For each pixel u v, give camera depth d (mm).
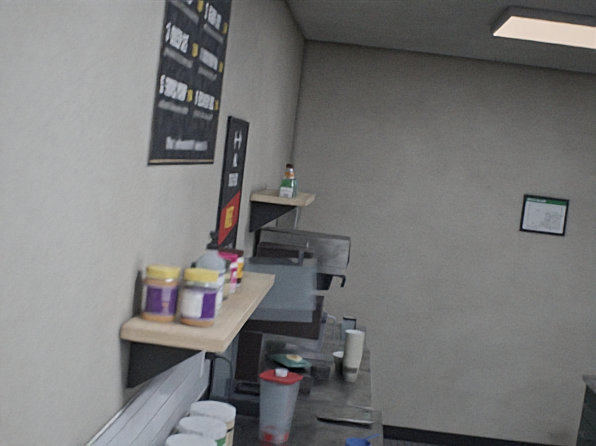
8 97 1179
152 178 2081
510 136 5819
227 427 2764
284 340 3694
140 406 2194
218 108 2854
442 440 6026
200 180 2710
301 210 5981
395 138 5886
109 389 1909
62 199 1458
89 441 1791
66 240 1504
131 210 1923
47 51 1300
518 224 5863
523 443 5979
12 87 1187
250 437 3058
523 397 5957
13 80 1188
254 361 3712
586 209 5815
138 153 1922
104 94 1617
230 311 2260
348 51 5865
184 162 2419
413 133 5873
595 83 5740
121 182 1813
